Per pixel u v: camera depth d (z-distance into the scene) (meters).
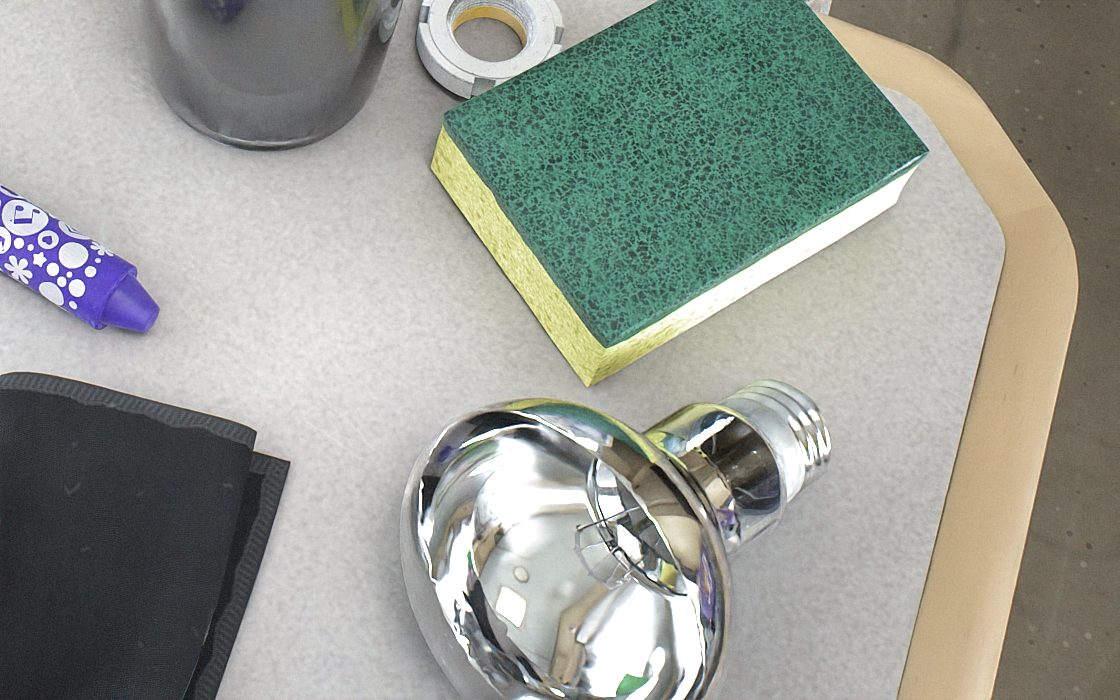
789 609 0.455
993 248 0.509
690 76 0.495
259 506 0.461
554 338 0.486
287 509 0.463
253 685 0.440
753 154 0.484
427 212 0.508
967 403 0.485
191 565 0.447
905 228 0.511
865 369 0.489
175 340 0.485
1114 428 1.235
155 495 0.455
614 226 0.473
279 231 0.503
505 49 0.537
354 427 0.475
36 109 0.520
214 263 0.497
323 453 0.471
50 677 0.434
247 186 0.510
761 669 0.447
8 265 0.481
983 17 1.405
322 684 0.441
